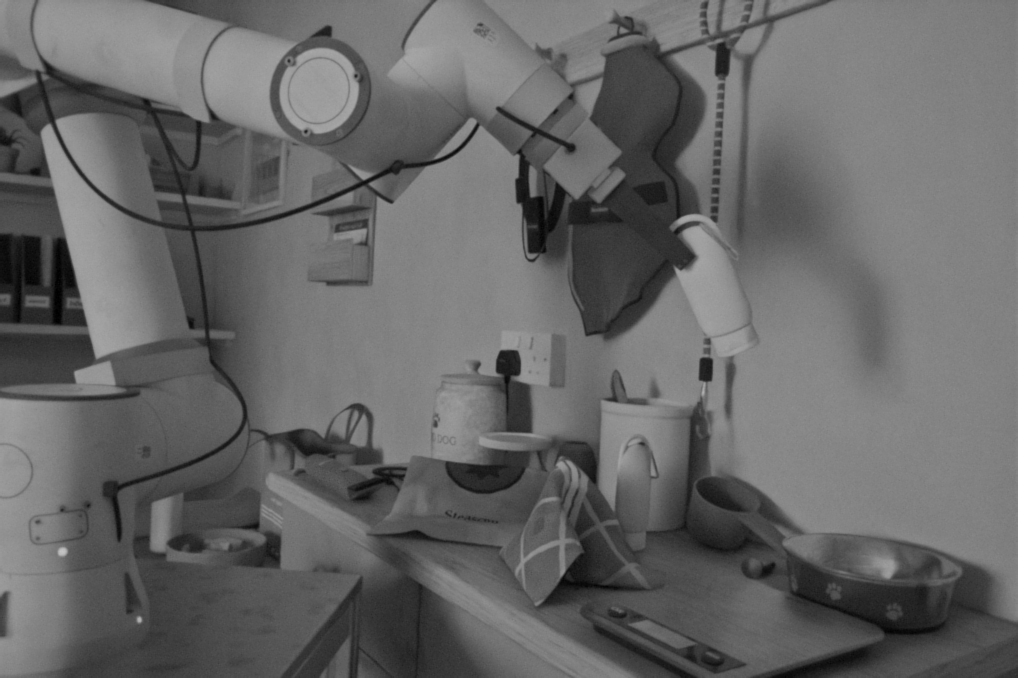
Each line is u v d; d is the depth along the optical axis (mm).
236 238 2975
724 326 741
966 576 812
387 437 1895
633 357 1221
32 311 2601
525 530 822
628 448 947
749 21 1042
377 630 1012
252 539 1890
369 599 1035
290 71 597
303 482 1233
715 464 1083
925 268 857
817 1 963
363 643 1044
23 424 636
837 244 944
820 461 953
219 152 3176
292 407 2426
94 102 808
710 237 725
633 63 1149
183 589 826
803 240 983
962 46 834
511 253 1500
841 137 945
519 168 1409
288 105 598
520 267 1474
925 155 862
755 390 1033
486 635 811
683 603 717
